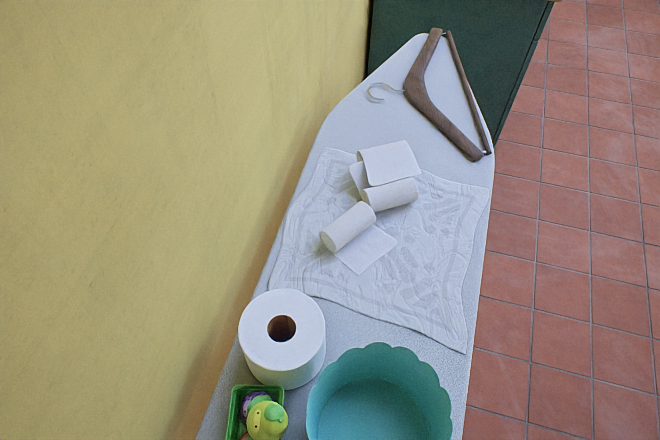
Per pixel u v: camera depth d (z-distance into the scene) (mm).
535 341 1715
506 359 1680
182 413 777
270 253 904
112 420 560
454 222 937
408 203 959
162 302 616
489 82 1700
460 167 1013
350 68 1528
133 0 426
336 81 1363
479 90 1738
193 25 535
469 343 807
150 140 503
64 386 456
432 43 1215
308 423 642
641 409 1588
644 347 1702
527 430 1555
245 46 687
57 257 406
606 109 2349
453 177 999
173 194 579
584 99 2388
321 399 716
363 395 757
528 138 2246
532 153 2196
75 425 489
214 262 762
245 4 655
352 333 816
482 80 1701
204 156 639
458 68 1171
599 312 1775
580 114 2331
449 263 888
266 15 738
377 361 725
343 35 1313
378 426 732
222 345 899
